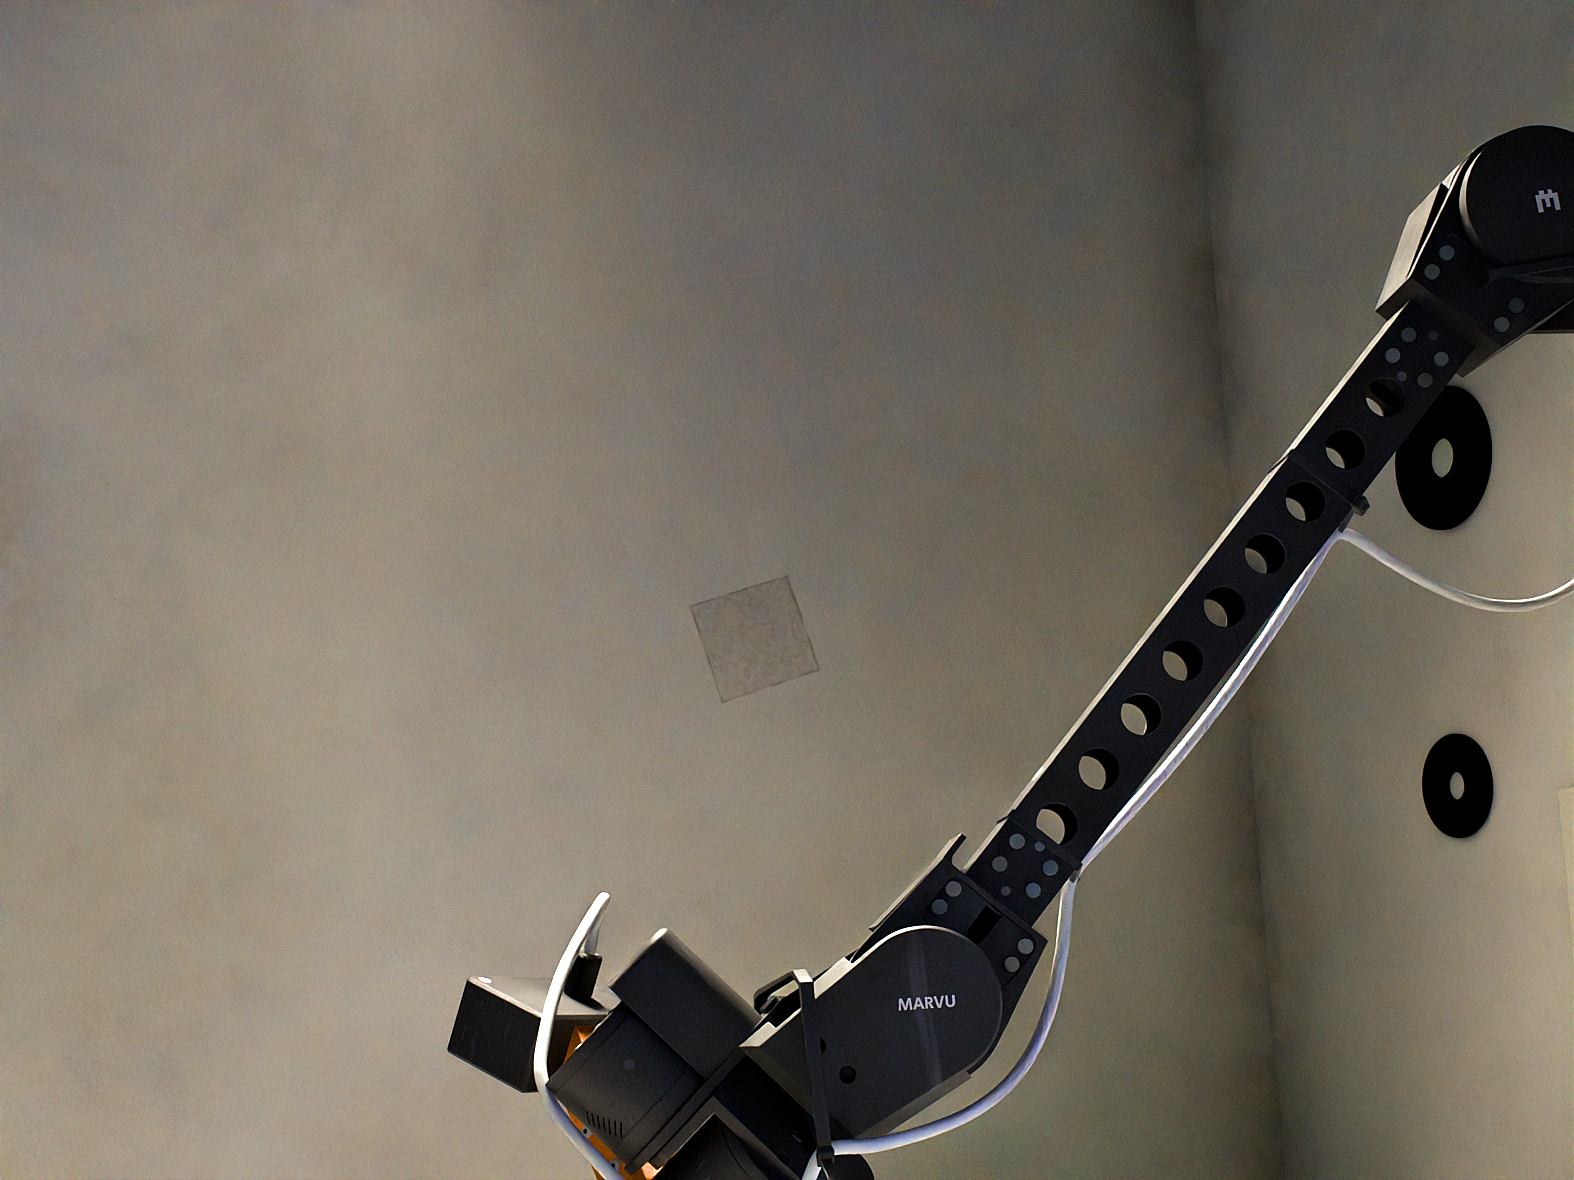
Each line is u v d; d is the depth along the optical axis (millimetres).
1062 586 1499
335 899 1287
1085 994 1456
